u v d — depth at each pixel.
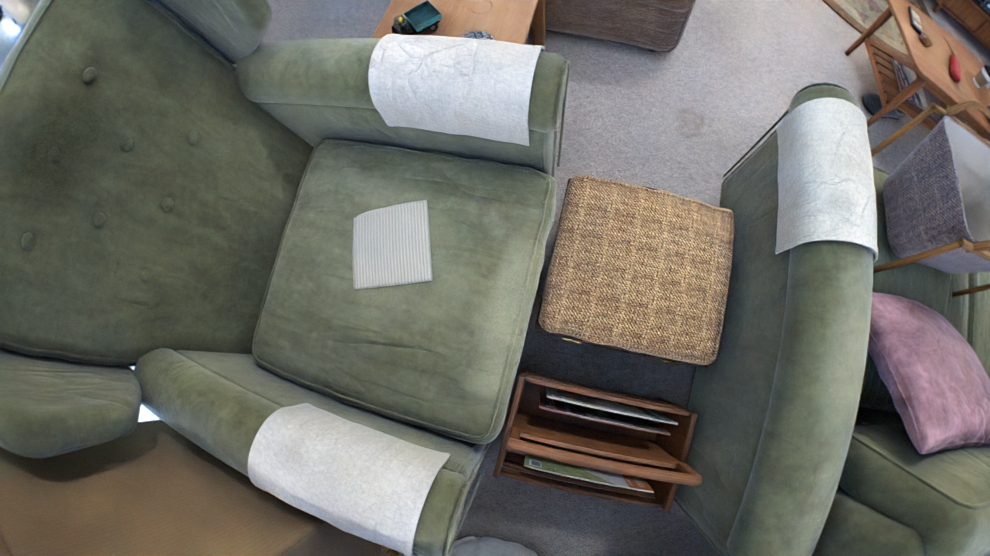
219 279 0.680
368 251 0.684
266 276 0.803
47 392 0.283
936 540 0.176
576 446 0.729
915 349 0.385
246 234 0.726
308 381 0.670
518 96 0.528
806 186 0.504
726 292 0.713
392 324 0.662
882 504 0.302
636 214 0.757
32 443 0.208
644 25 1.032
